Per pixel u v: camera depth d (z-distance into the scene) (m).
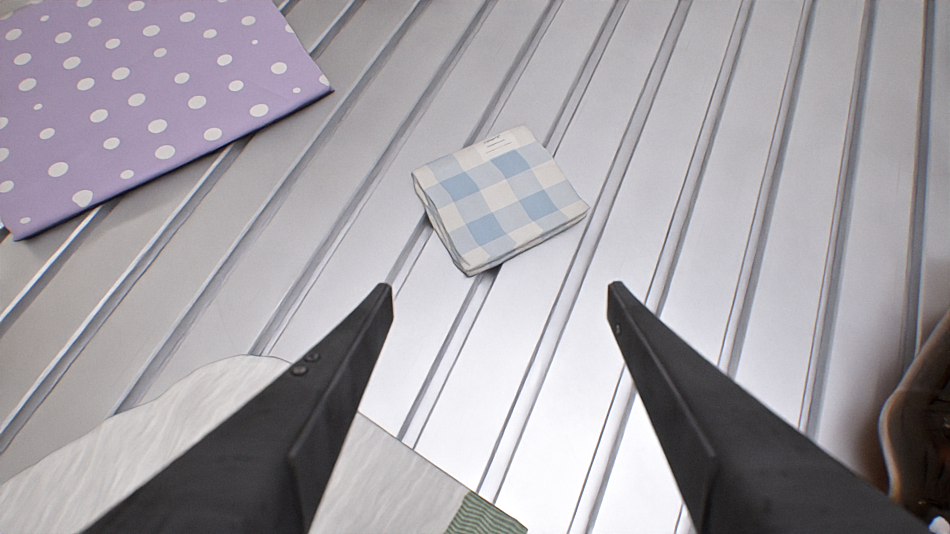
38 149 0.354
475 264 0.322
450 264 0.332
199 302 0.324
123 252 0.332
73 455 0.275
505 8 0.439
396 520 0.264
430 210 0.345
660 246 0.340
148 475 0.271
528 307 0.320
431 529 0.263
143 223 0.342
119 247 0.334
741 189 0.361
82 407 0.289
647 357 0.133
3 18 0.413
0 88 0.380
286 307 0.324
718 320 0.318
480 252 0.325
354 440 0.282
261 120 0.370
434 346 0.308
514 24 0.431
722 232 0.346
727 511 0.088
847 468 0.088
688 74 0.409
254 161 0.365
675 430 0.111
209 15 0.416
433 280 0.327
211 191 0.354
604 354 0.308
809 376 0.316
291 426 0.102
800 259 0.338
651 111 0.391
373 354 0.155
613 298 0.172
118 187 0.343
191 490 0.085
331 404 0.116
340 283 0.325
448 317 0.316
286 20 0.429
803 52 0.430
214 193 0.353
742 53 0.421
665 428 0.118
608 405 0.295
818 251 0.341
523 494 0.273
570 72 0.408
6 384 0.293
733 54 0.437
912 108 0.398
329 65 0.407
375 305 0.165
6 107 0.371
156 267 0.328
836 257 0.348
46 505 0.264
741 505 0.084
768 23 0.438
